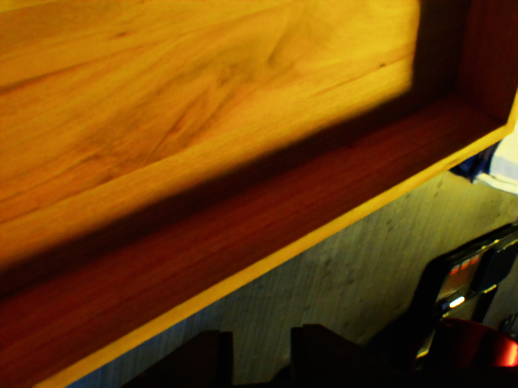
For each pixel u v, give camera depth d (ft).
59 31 0.700
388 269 1.623
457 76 1.273
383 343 1.863
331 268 1.427
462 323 1.885
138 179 0.878
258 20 0.866
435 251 1.758
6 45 0.674
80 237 0.869
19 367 0.785
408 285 1.760
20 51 0.686
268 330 1.390
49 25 0.690
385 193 1.065
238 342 1.336
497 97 1.220
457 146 1.168
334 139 1.120
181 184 0.935
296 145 1.059
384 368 0.330
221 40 0.843
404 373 0.193
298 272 1.344
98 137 0.801
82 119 0.773
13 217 0.787
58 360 0.795
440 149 1.156
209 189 0.979
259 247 0.948
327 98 1.046
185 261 0.917
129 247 0.926
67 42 0.712
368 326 1.729
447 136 1.186
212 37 0.831
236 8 0.832
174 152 0.893
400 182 1.082
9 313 0.835
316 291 1.438
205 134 0.912
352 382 0.188
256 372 1.455
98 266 0.898
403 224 1.544
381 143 1.151
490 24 1.161
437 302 1.876
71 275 0.883
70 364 0.793
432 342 1.946
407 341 1.984
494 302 2.360
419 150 1.148
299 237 0.970
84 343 0.814
